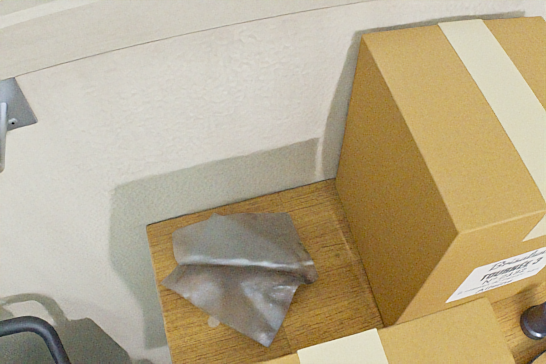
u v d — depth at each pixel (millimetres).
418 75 391
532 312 502
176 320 522
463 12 449
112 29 298
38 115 398
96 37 298
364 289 544
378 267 504
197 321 522
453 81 389
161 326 900
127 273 684
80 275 649
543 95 384
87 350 903
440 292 424
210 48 400
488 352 271
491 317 282
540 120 368
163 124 458
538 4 466
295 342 511
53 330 602
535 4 465
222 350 505
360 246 556
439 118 367
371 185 476
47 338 594
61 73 371
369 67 416
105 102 412
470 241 332
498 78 392
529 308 518
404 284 435
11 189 463
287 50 428
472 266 384
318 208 600
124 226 582
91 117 421
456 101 377
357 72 449
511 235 347
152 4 292
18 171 445
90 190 505
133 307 789
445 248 339
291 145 548
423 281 390
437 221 344
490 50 411
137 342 939
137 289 737
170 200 566
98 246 601
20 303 666
